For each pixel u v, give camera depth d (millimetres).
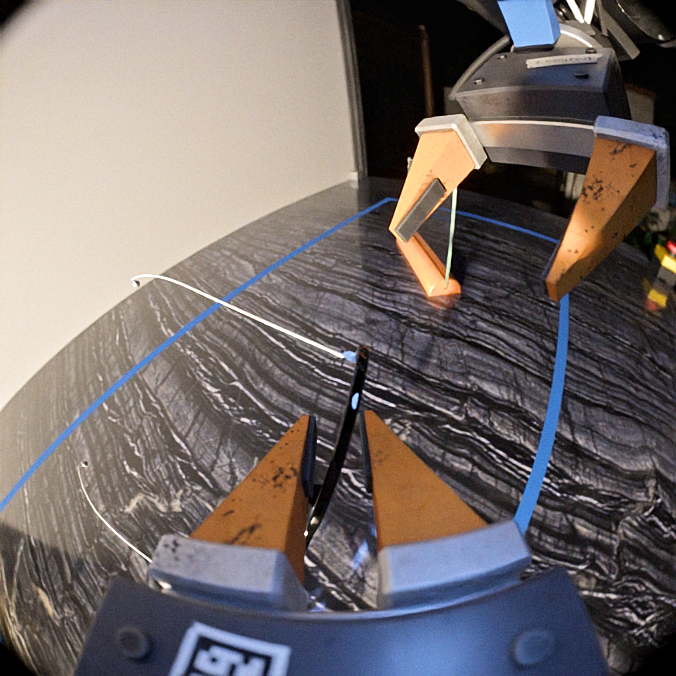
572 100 55
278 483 69
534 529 134
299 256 441
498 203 589
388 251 425
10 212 201
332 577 137
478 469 178
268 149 549
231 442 218
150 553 143
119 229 375
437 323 297
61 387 278
